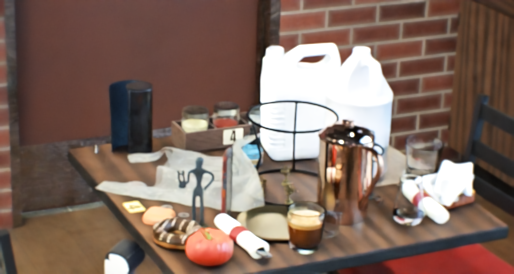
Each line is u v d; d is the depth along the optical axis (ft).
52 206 15.179
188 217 9.292
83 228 14.813
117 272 9.416
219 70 15.464
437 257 10.840
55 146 14.925
